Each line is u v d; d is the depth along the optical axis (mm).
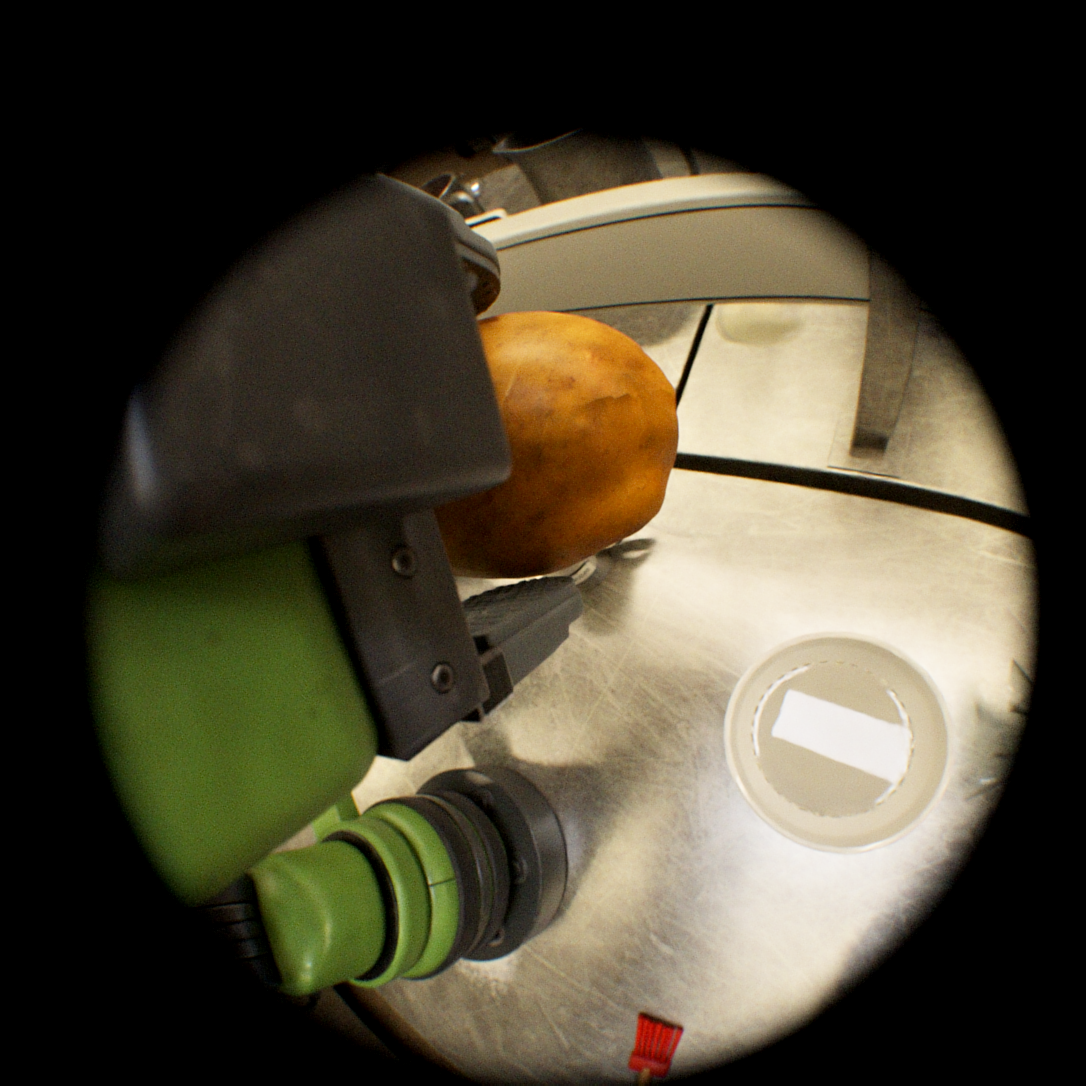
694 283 239
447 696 62
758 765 301
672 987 310
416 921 255
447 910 274
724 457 397
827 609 325
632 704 385
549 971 361
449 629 64
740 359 408
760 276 215
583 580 404
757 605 352
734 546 372
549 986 357
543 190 424
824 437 353
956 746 260
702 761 345
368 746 51
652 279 248
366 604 52
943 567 288
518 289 298
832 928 269
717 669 356
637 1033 303
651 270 241
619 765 378
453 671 64
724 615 363
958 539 286
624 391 92
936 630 283
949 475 296
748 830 316
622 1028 318
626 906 345
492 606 104
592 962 346
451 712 63
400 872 263
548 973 361
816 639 273
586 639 422
